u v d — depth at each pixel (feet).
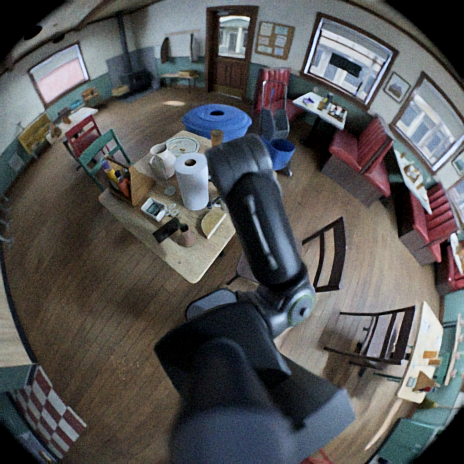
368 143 4.475
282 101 6.635
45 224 4.679
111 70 7.231
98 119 8.167
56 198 5.227
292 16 2.437
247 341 0.652
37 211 4.903
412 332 3.732
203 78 8.568
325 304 4.332
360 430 2.146
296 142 7.353
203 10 3.280
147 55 7.546
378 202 6.355
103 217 4.974
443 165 2.886
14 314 2.765
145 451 1.989
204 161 1.803
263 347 0.643
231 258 4.726
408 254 5.305
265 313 0.761
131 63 8.072
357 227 5.534
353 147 5.533
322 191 6.067
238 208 0.727
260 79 4.550
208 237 2.199
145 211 2.201
